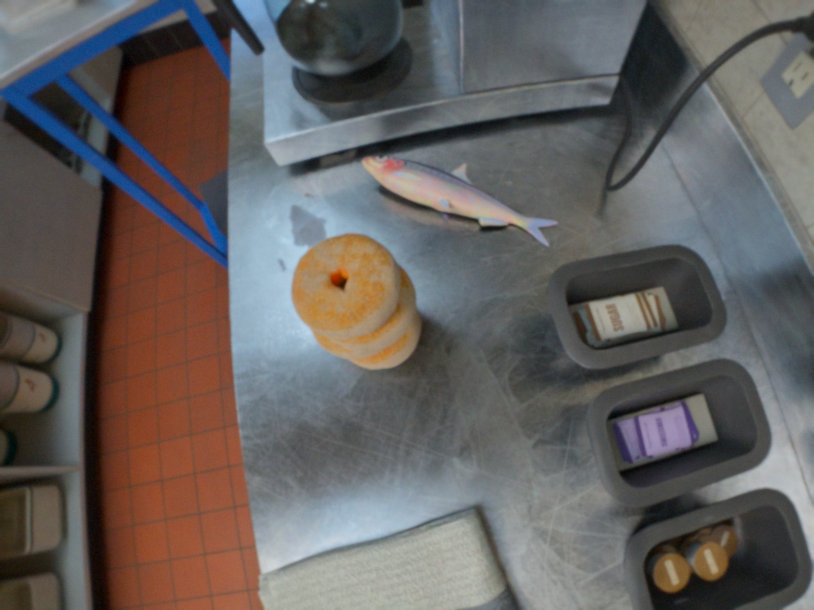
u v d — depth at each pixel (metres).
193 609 1.122
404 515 0.348
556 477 0.354
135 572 1.151
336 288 0.268
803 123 0.287
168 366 1.329
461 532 0.317
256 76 0.493
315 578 0.320
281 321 0.397
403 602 0.318
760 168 0.319
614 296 0.386
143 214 1.504
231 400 1.293
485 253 0.410
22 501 1.015
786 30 0.226
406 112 0.403
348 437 0.367
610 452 0.295
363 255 0.273
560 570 0.333
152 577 1.147
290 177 0.443
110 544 1.174
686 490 0.286
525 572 0.334
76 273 1.247
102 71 1.514
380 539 0.340
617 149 0.435
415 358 0.384
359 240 0.277
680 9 0.375
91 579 1.105
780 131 0.311
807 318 0.308
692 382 0.308
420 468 0.359
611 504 0.346
